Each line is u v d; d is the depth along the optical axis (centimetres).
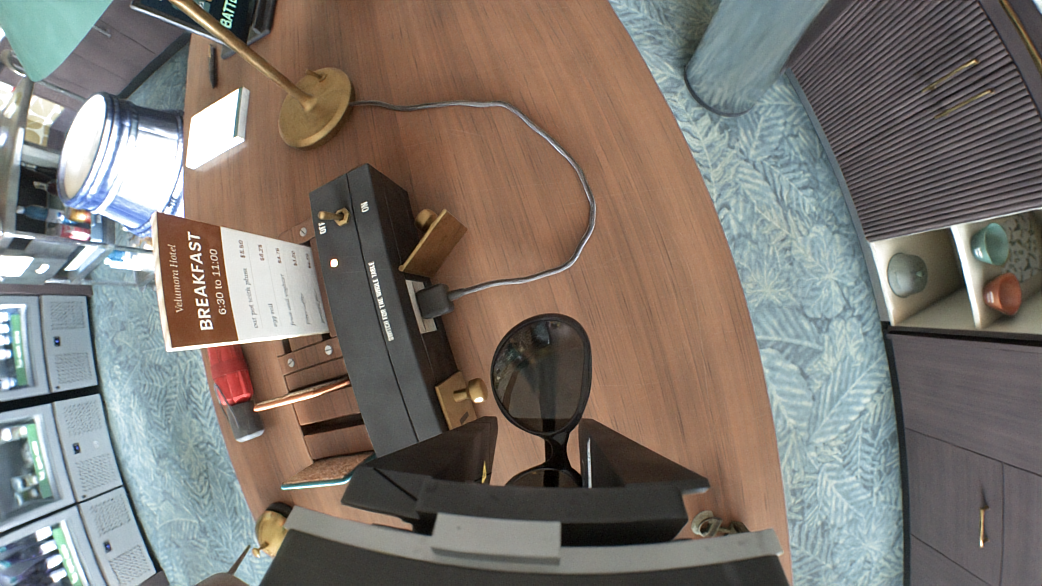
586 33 35.4
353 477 6.1
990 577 54.2
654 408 32.9
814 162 113.5
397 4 38.8
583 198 34.7
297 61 40.4
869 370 106.8
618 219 34.2
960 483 68.6
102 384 159.4
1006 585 48.7
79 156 58.0
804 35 67.8
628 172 34.2
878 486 102.6
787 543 29.9
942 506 75.3
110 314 159.5
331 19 40.1
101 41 121.8
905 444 98.5
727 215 117.8
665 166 33.8
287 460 37.6
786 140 115.3
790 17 63.9
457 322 35.6
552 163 35.2
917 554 85.0
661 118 34.0
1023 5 30.1
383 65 38.3
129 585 122.9
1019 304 54.7
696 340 32.7
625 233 34.0
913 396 88.7
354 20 39.5
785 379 112.1
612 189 34.3
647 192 33.9
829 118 98.3
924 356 82.3
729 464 31.6
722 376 32.2
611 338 33.8
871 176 89.3
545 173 35.2
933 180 66.4
